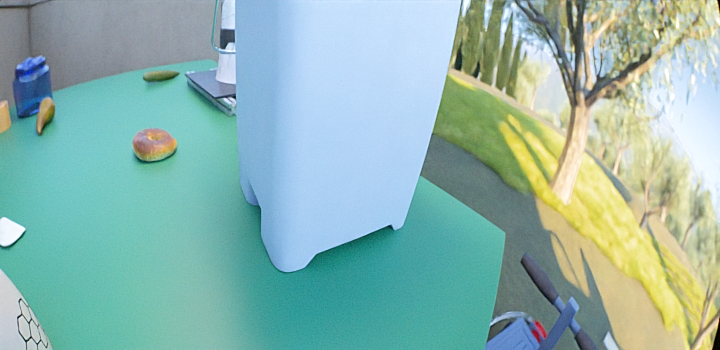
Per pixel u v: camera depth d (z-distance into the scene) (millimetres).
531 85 14920
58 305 191
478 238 400
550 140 5675
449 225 425
